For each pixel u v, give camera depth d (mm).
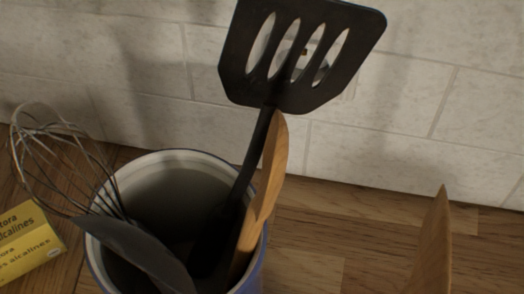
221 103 535
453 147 524
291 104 377
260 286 475
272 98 372
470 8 386
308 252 579
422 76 454
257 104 378
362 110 505
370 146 548
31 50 518
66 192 607
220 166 443
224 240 487
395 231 589
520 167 530
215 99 532
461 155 532
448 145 523
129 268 520
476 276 565
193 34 464
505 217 596
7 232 514
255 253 409
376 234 588
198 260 517
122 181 445
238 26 320
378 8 404
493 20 390
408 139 527
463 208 601
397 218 596
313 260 575
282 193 609
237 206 466
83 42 496
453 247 580
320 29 418
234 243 544
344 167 587
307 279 565
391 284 562
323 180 617
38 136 640
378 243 583
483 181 562
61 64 528
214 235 479
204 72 502
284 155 289
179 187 482
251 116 543
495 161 530
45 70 541
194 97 536
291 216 597
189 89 527
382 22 314
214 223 466
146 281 552
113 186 371
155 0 438
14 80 565
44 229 525
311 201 605
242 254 415
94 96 563
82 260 573
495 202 590
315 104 377
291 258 575
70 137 640
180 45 477
